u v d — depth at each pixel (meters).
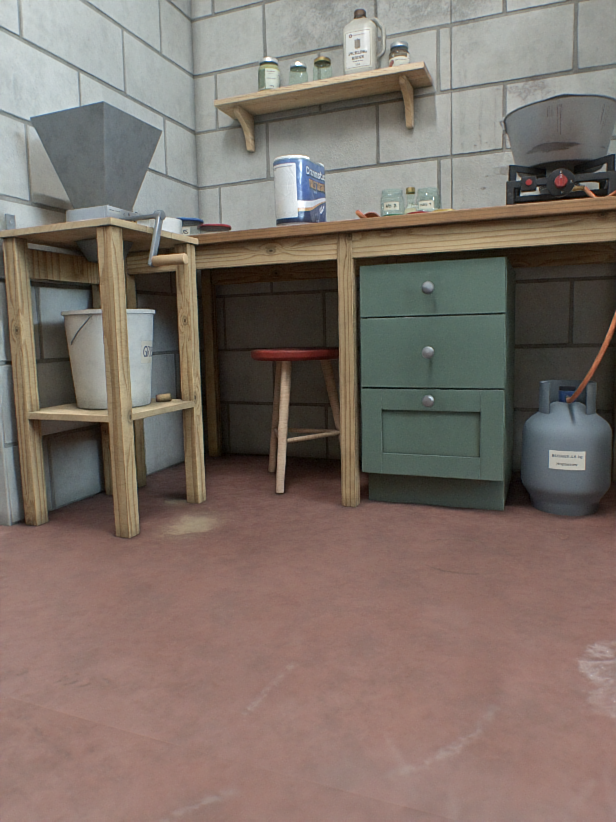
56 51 1.744
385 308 1.669
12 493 1.643
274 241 1.745
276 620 1.066
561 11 1.918
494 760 0.700
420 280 1.624
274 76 2.189
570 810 0.621
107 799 0.652
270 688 0.859
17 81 1.618
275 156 2.341
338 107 2.227
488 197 2.072
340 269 1.677
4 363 1.613
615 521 1.559
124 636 1.019
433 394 1.648
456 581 1.214
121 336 1.472
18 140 1.630
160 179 2.239
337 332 2.335
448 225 1.560
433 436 1.670
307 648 0.968
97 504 1.840
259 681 0.877
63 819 0.625
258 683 0.872
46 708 0.819
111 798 0.654
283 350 1.879
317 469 2.250
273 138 2.335
